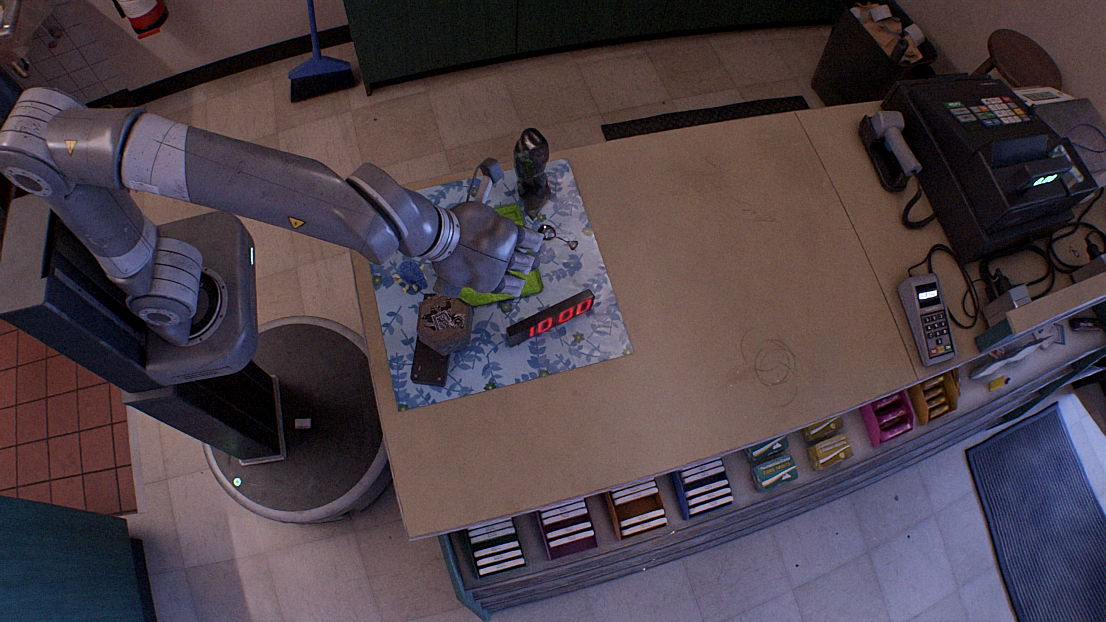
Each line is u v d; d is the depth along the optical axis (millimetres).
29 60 1865
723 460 1310
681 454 1092
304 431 1720
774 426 1116
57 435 1896
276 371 1779
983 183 1137
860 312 1208
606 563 1381
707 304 1199
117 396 1972
